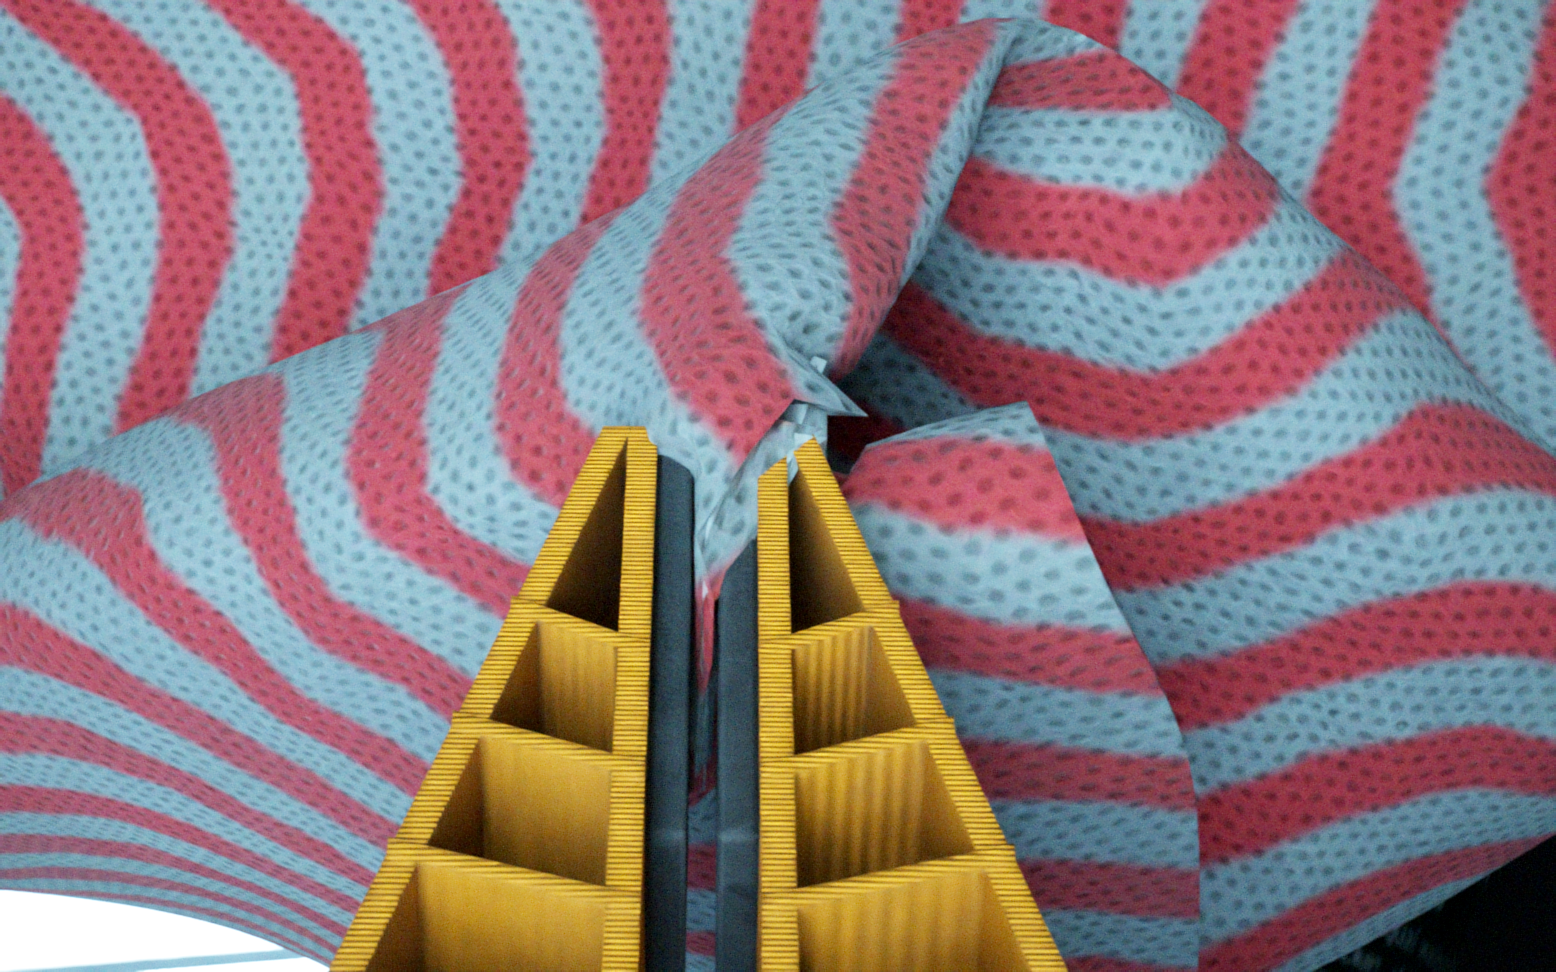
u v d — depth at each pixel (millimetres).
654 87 281
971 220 233
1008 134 227
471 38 283
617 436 180
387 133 288
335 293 292
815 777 157
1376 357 235
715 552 171
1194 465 237
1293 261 231
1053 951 146
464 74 285
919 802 161
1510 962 412
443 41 284
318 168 290
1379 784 250
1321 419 233
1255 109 265
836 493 175
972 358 240
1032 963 145
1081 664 192
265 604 216
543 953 151
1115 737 198
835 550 172
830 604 175
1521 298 264
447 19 283
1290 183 264
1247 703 248
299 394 217
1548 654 243
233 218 291
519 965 152
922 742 158
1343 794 251
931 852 160
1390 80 263
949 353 241
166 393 292
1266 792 251
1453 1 263
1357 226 264
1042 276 233
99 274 292
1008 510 185
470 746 157
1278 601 242
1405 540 237
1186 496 239
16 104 289
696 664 173
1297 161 264
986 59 209
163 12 285
